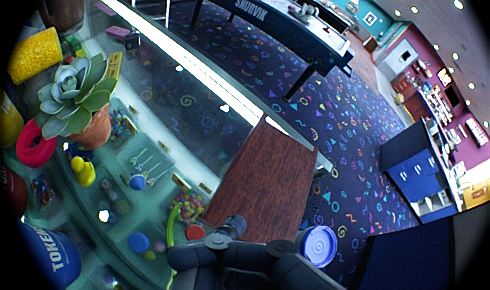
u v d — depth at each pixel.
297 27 1.228
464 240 0.404
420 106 3.967
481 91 1.678
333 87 2.573
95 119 0.134
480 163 2.244
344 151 1.865
